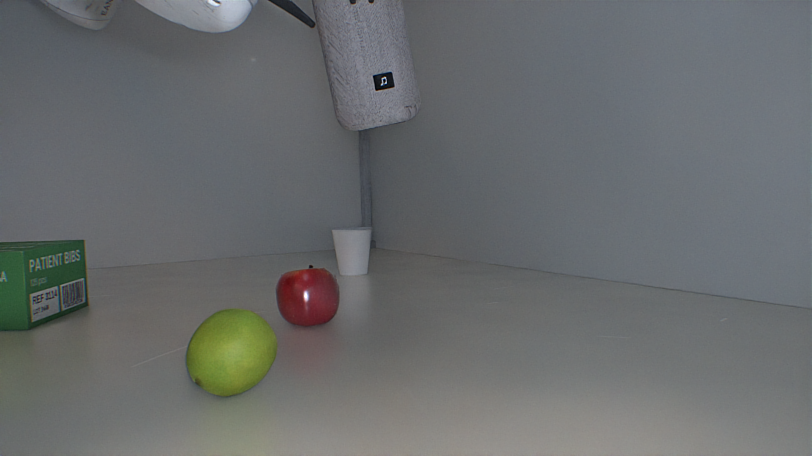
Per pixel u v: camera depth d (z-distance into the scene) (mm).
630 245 1094
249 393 581
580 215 1183
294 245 1755
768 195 894
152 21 1570
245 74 1676
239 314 569
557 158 1223
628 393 550
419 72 1591
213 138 1647
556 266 1242
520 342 731
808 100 843
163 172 1597
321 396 567
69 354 737
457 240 1502
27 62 1457
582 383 580
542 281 1149
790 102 862
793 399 523
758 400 523
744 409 504
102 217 1540
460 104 1462
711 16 948
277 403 552
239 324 560
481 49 1389
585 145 1164
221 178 1661
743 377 582
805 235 856
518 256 1330
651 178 1051
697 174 983
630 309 890
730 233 944
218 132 1652
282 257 1648
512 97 1317
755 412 497
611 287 1067
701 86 968
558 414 507
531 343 725
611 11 1098
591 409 515
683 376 591
